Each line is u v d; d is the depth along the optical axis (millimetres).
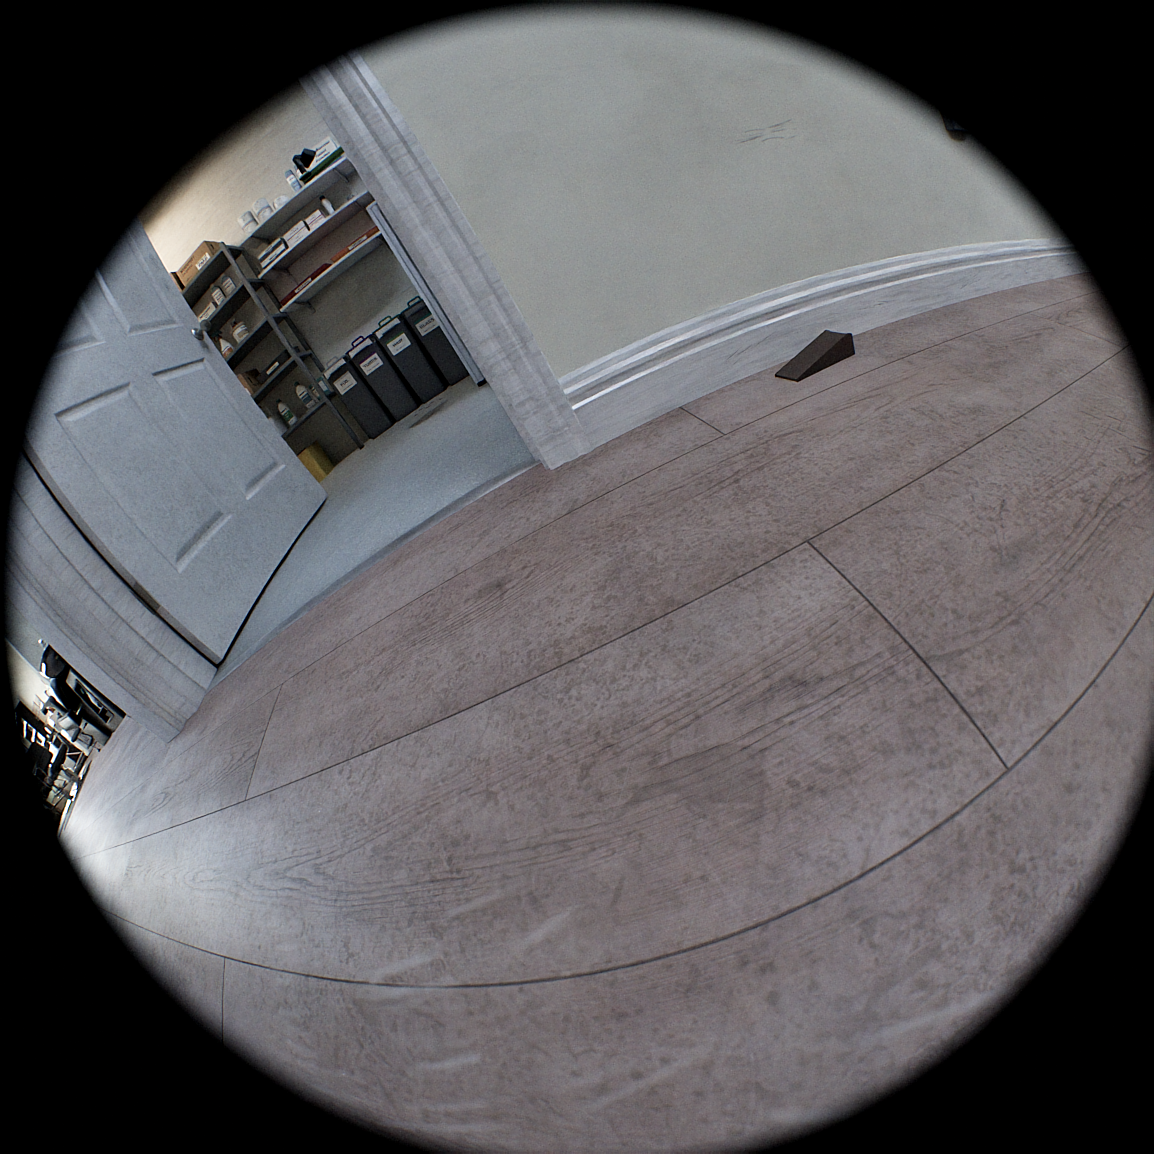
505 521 493
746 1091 74
